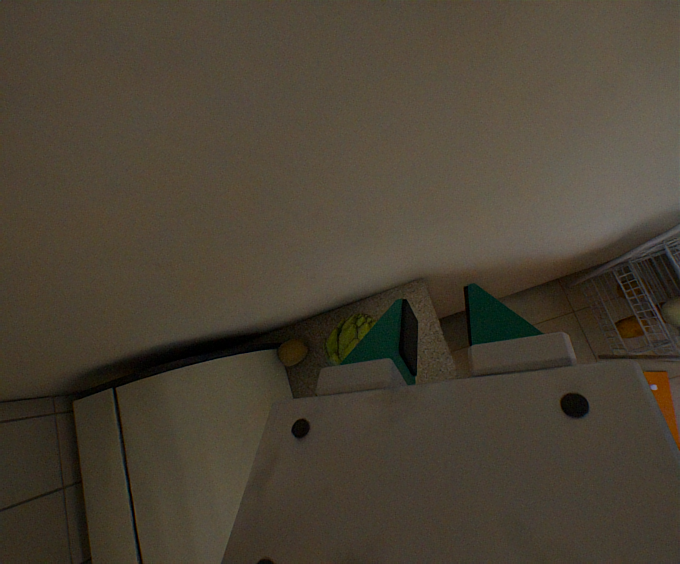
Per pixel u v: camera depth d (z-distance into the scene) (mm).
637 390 91
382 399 120
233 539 108
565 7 175
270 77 161
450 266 635
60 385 580
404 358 153
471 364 124
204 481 499
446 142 255
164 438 506
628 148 371
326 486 107
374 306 652
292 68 160
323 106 187
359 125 210
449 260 591
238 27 136
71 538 577
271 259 357
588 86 244
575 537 77
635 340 1349
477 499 89
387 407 117
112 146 170
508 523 84
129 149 175
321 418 125
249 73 156
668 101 300
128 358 551
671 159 449
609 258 1331
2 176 167
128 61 136
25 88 133
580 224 639
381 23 153
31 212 195
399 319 162
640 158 411
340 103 189
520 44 189
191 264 313
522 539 81
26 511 534
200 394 532
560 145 316
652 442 83
